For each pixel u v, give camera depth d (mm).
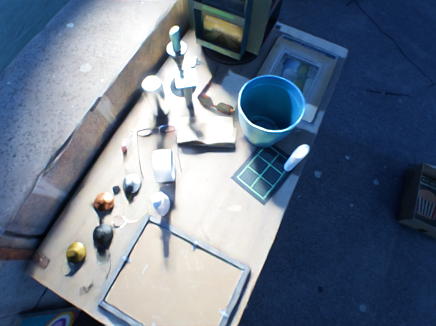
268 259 1412
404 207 1467
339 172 1579
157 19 815
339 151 1624
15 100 713
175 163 795
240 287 668
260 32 763
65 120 690
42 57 762
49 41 783
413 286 1364
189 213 746
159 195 630
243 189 770
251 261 704
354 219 1485
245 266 685
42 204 685
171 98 871
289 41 950
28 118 693
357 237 1451
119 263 685
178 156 765
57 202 743
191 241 705
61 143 669
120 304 658
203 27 835
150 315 651
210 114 852
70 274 688
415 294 1350
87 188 768
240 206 753
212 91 881
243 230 731
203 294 668
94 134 768
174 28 661
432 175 1517
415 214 1469
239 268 690
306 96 873
